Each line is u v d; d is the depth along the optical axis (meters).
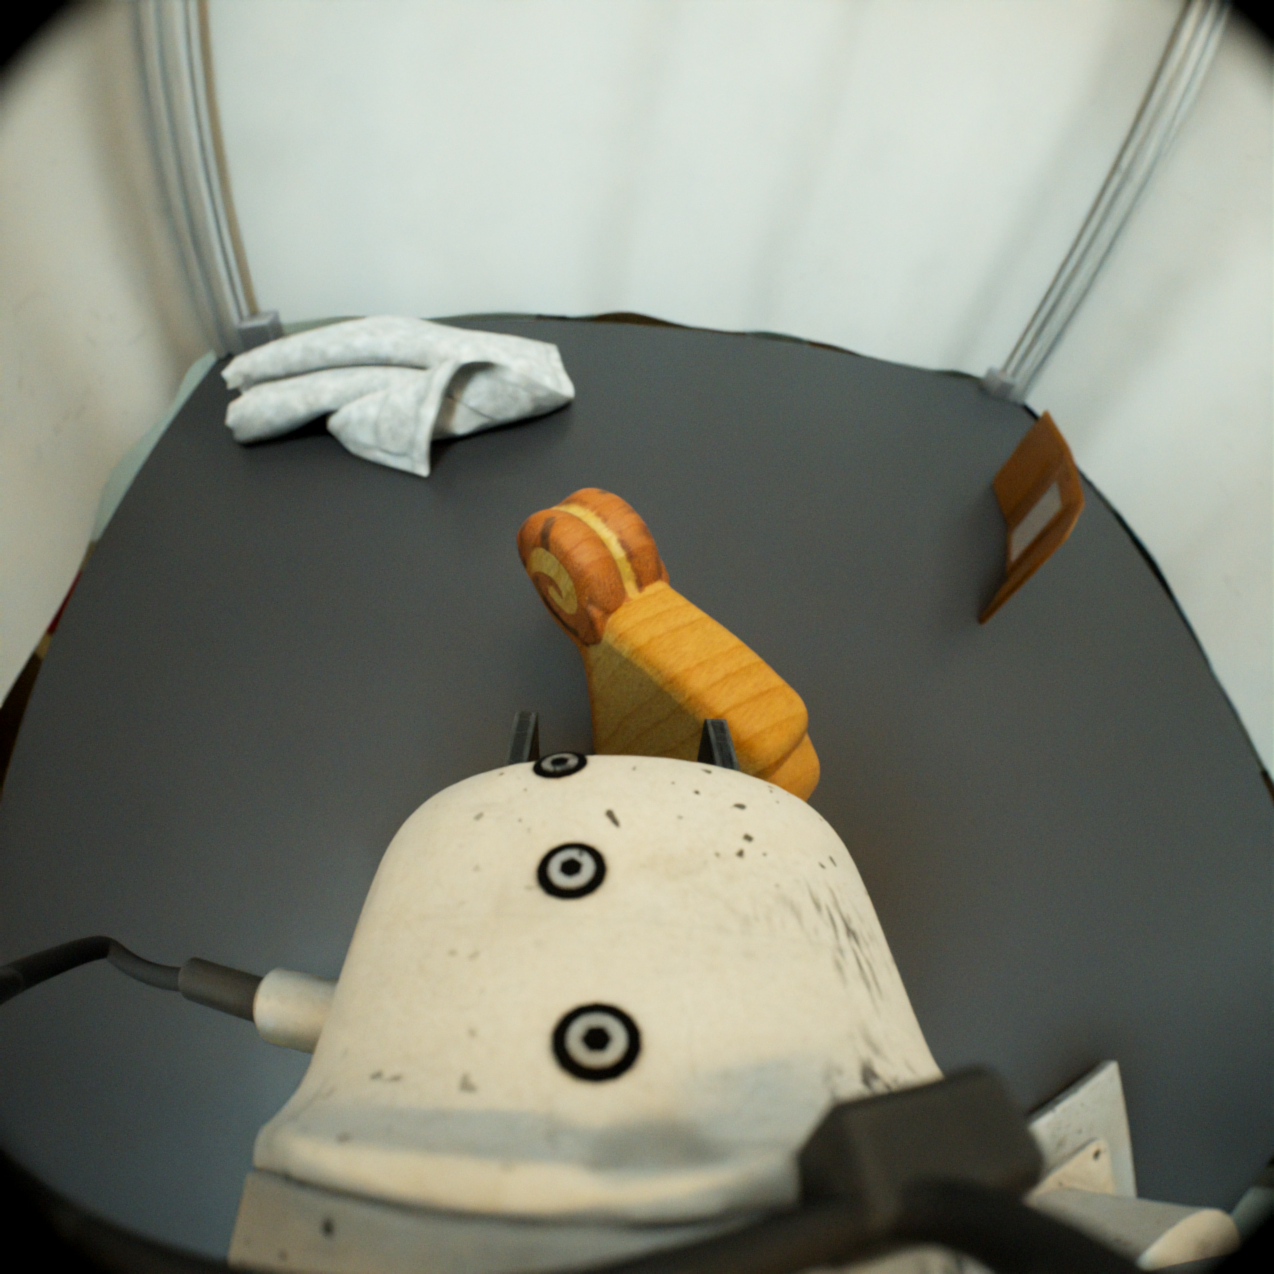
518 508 0.279
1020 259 0.406
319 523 0.252
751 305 0.439
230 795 0.169
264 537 0.241
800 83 0.266
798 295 0.442
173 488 0.250
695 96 0.284
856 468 0.356
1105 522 0.409
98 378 0.216
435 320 0.800
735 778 0.070
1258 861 0.217
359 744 0.193
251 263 0.317
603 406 0.346
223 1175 0.089
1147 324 0.346
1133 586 0.358
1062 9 0.171
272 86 0.207
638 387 0.367
